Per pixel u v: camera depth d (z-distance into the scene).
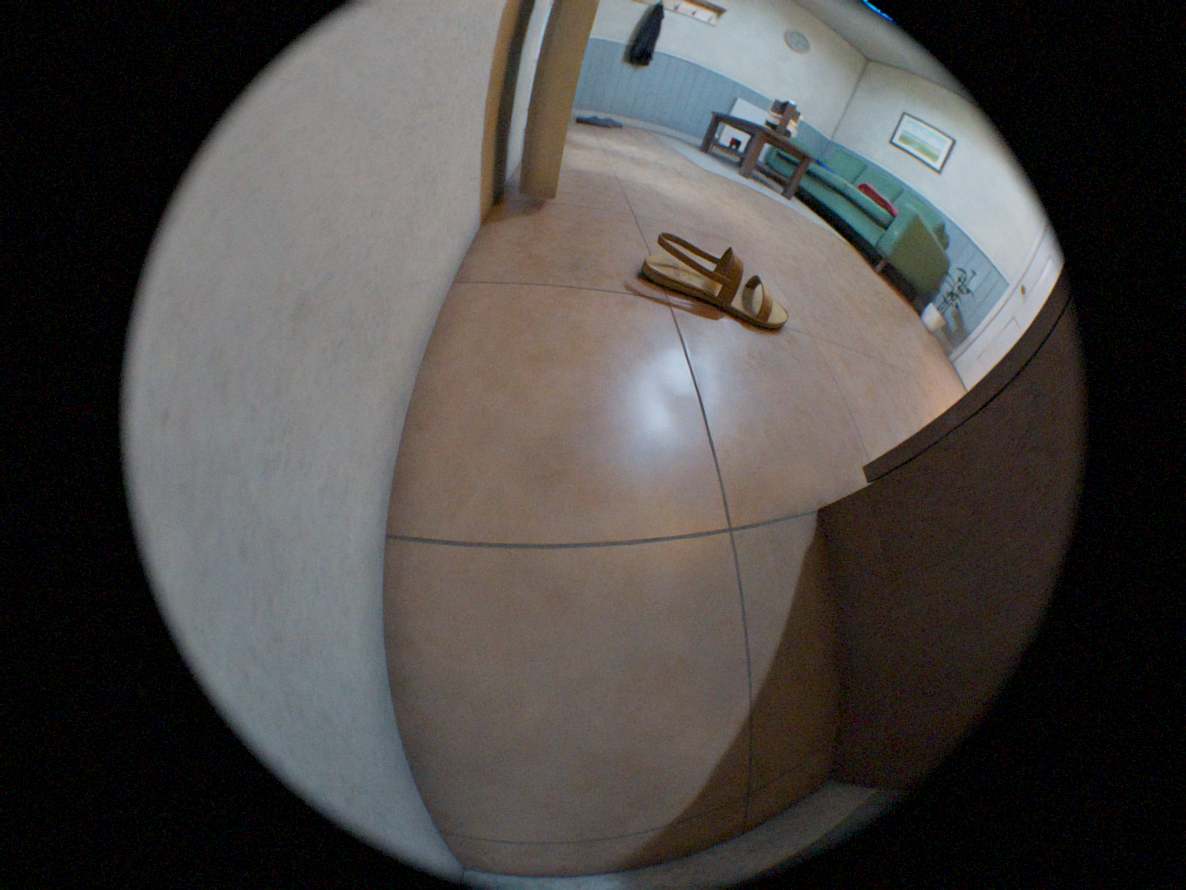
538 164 0.393
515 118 0.434
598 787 0.106
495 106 0.279
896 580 0.155
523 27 0.188
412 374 0.243
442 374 0.261
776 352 0.397
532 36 0.255
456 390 0.257
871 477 0.211
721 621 0.200
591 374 0.298
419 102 0.108
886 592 0.162
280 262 0.061
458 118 0.186
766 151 2.074
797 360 0.404
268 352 0.067
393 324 0.192
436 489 0.209
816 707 0.153
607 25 1.001
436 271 0.267
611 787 0.107
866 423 0.380
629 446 0.266
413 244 0.197
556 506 0.226
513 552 0.201
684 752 0.132
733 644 0.190
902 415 0.443
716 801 0.094
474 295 0.324
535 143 0.356
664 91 1.672
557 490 0.233
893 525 0.175
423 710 0.118
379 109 0.075
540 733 0.131
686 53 1.252
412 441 0.223
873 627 0.161
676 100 1.754
